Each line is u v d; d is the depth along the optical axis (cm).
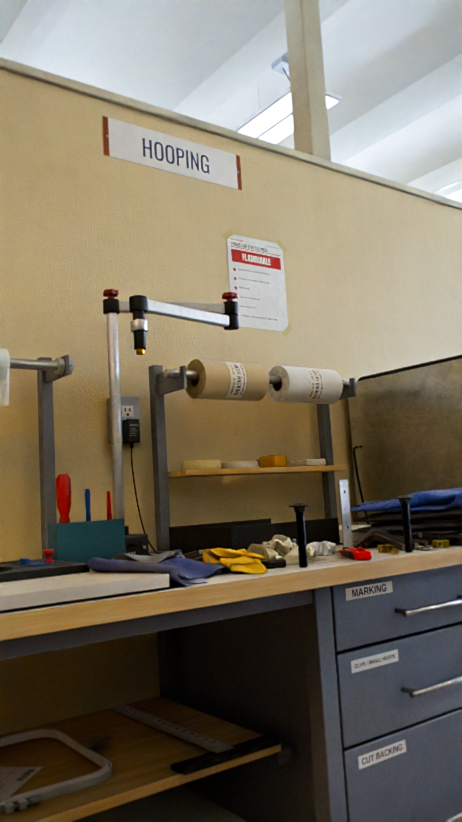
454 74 485.7
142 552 163.7
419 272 261.6
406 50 474.5
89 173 185.8
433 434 199.9
